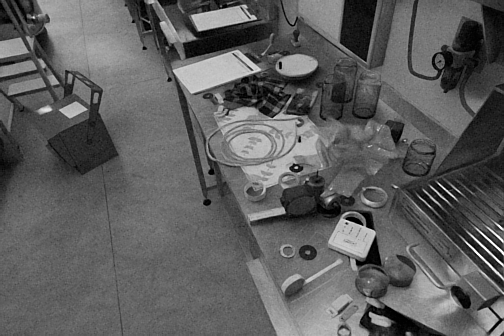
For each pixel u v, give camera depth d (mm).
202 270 1829
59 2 4935
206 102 1290
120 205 2196
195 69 1459
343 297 721
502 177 829
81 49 3824
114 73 3396
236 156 1062
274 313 803
